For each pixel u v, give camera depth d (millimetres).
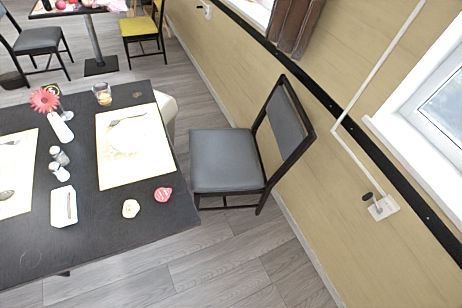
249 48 1371
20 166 623
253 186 1107
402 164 666
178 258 1218
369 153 785
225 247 1311
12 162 625
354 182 902
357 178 881
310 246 1327
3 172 597
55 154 609
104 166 689
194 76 2356
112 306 992
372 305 935
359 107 786
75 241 533
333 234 1104
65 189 592
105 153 720
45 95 548
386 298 850
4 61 2044
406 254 729
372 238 868
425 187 609
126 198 643
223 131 1279
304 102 1066
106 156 714
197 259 1236
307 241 1345
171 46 2724
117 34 2759
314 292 1212
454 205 560
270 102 1133
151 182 694
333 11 752
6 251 474
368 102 744
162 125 847
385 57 629
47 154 676
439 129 723
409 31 547
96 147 734
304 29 783
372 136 767
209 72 2141
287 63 1074
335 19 757
